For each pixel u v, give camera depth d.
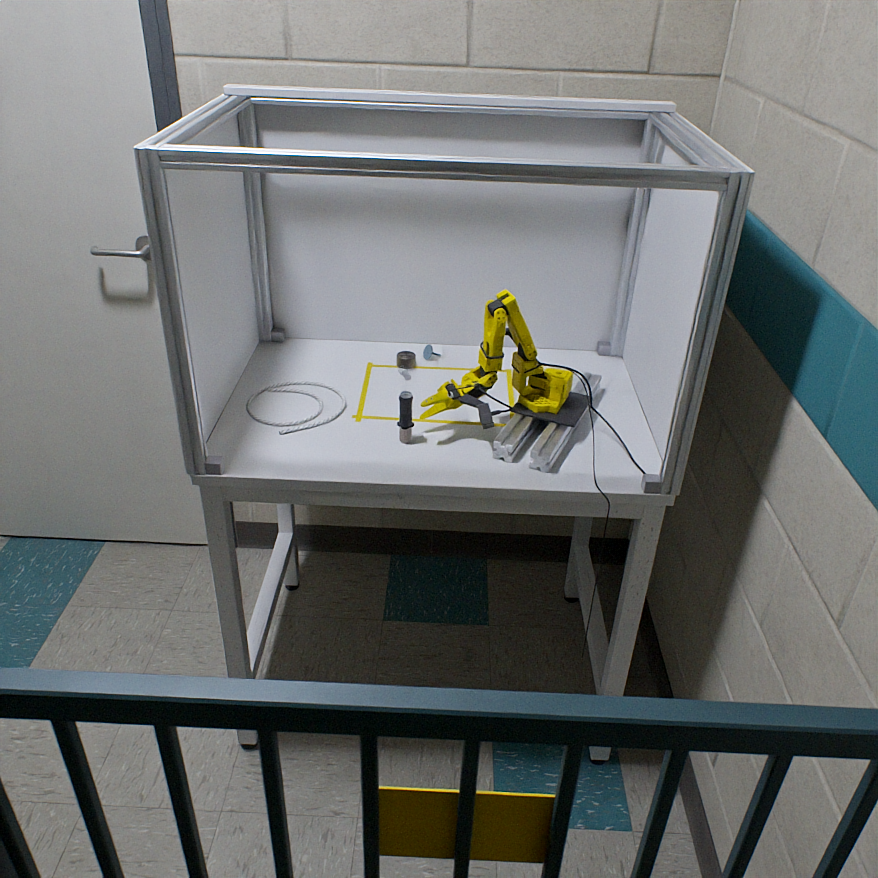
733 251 1.221
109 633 2.202
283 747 1.908
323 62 1.792
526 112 1.672
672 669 1.969
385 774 1.855
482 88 1.807
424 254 1.870
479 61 1.778
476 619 2.294
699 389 1.348
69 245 2.019
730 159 1.225
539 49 1.761
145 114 1.848
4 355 2.190
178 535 2.507
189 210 1.408
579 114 1.671
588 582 2.117
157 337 2.147
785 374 1.384
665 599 2.060
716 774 1.633
